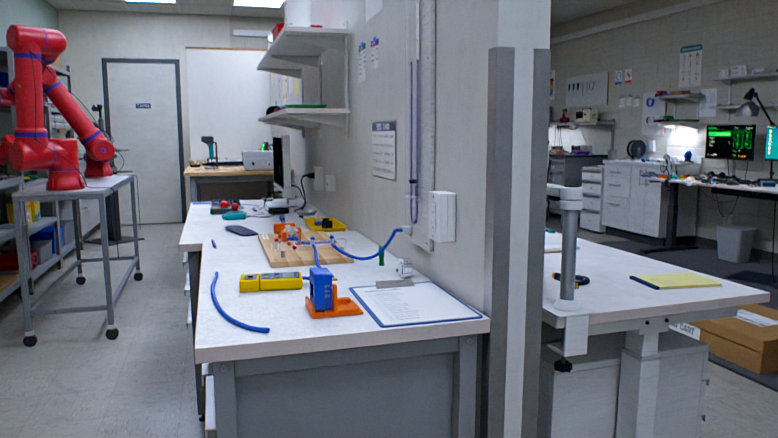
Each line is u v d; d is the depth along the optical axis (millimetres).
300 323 1201
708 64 5706
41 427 2258
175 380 2722
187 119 7512
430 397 1292
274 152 3512
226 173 3959
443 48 1411
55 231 4984
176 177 7560
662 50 6296
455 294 1409
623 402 1520
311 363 1165
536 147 1201
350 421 1244
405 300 1351
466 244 1334
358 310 1255
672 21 6130
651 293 1484
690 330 3149
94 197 3129
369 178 2134
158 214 7558
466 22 1278
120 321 3588
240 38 7563
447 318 1217
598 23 7326
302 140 3661
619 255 1955
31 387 2623
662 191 5753
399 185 1794
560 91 8218
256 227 2577
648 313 1368
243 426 1176
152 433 2229
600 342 1668
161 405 2465
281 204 3342
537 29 1167
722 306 1435
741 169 5400
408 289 1447
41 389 2604
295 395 1200
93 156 4001
